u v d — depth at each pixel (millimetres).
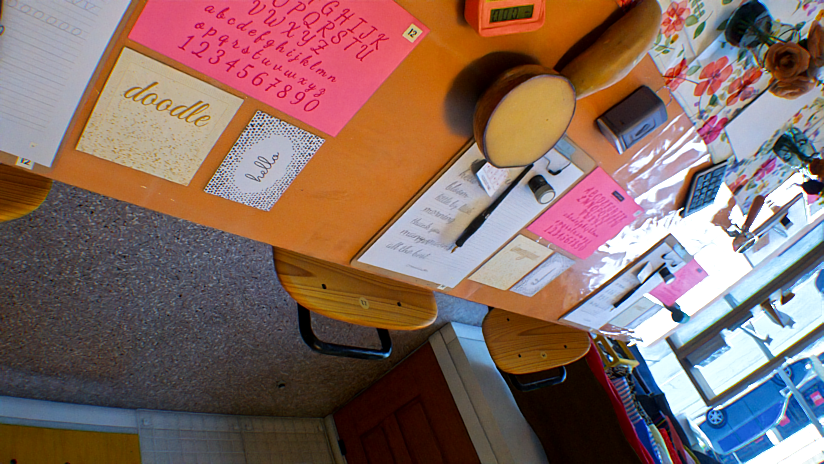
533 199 796
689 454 2522
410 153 638
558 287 1095
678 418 3117
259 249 1817
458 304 2665
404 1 476
